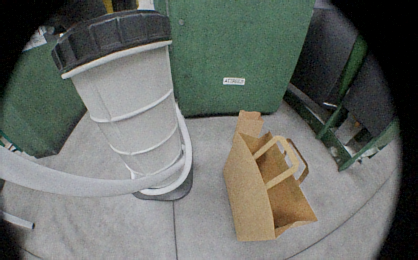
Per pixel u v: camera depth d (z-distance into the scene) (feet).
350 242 1.098
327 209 1.563
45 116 1.889
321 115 3.492
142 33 0.465
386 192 1.414
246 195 1.298
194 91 2.306
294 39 1.415
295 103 3.354
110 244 1.371
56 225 1.371
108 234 1.455
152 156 1.210
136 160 1.176
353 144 1.989
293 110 3.465
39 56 1.240
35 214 1.378
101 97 0.618
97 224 1.522
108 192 0.478
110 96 0.632
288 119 3.113
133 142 0.988
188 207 1.765
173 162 1.511
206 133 2.679
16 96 0.971
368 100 1.023
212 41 1.562
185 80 2.096
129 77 0.606
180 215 1.694
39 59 1.274
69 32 0.278
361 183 1.753
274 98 2.562
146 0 7.676
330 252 1.120
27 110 1.329
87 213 1.605
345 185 1.791
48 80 1.763
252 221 1.128
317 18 1.034
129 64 0.552
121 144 0.991
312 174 2.022
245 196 1.318
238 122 2.156
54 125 2.224
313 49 1.505
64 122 2.597
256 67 1.957
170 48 2.213
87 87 0.547
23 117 1.249
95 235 1.415
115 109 0.713
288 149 0.834
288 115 3.245
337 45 0.985
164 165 1.426
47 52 1.428
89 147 2.510
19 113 1.130
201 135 2.643
